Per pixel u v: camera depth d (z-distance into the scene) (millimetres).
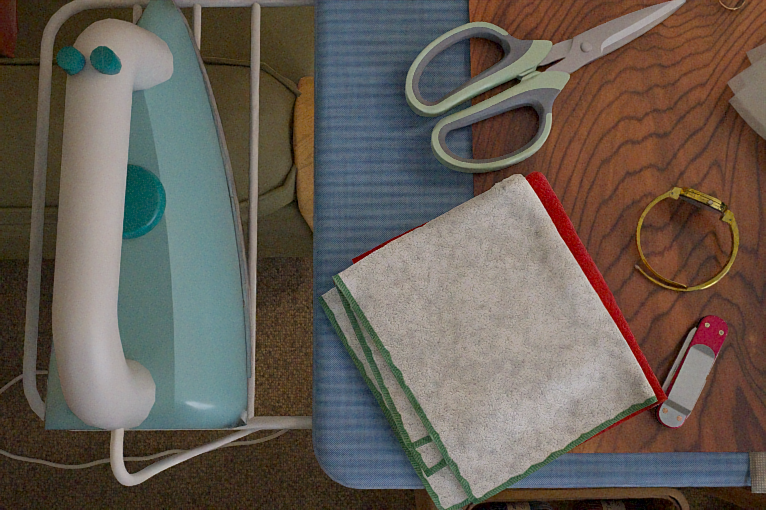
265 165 805
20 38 1011
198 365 436
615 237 500
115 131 386
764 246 498
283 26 1012
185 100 475
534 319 476
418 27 523
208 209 466
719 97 512
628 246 499
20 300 1395
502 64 503
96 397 377
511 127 510
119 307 434
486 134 509
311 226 940
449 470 477
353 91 517
